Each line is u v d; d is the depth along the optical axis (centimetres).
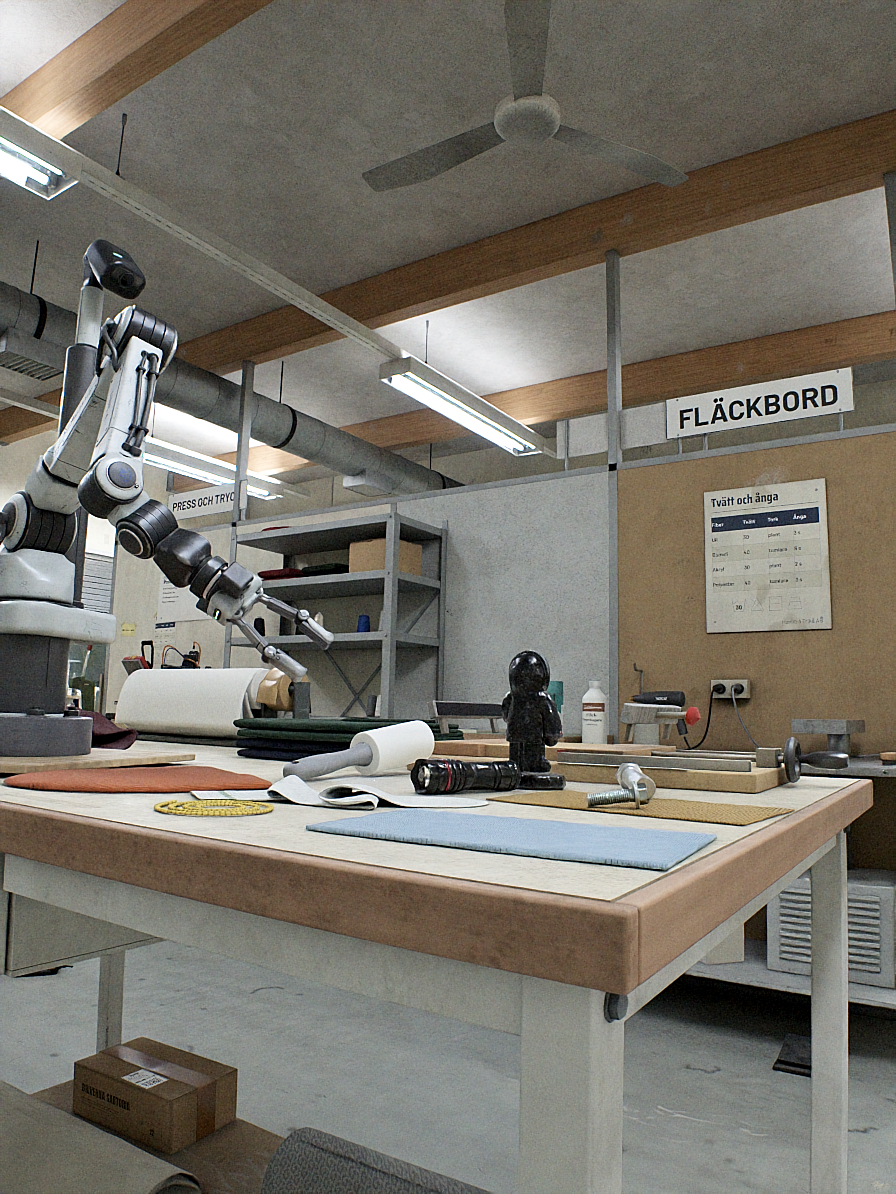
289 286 371.0
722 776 88.1
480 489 371.1
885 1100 200.7
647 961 35.6
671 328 471.7
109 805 63.9
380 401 598.1
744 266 402.1
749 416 309.1
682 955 50.7
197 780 77.8
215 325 480.8
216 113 303.2
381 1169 115.2
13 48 268.9
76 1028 237.5
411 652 381.0
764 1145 179.8
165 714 168.9
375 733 98.9
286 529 379.0
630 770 86.3
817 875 103.9
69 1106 156.8
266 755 125.1
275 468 690.0
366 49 271.4
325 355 520.8
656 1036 245.2
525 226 372.7
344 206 362.3
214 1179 134.3
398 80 285.7
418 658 378.4
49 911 71.0
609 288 347.6
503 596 357.7
